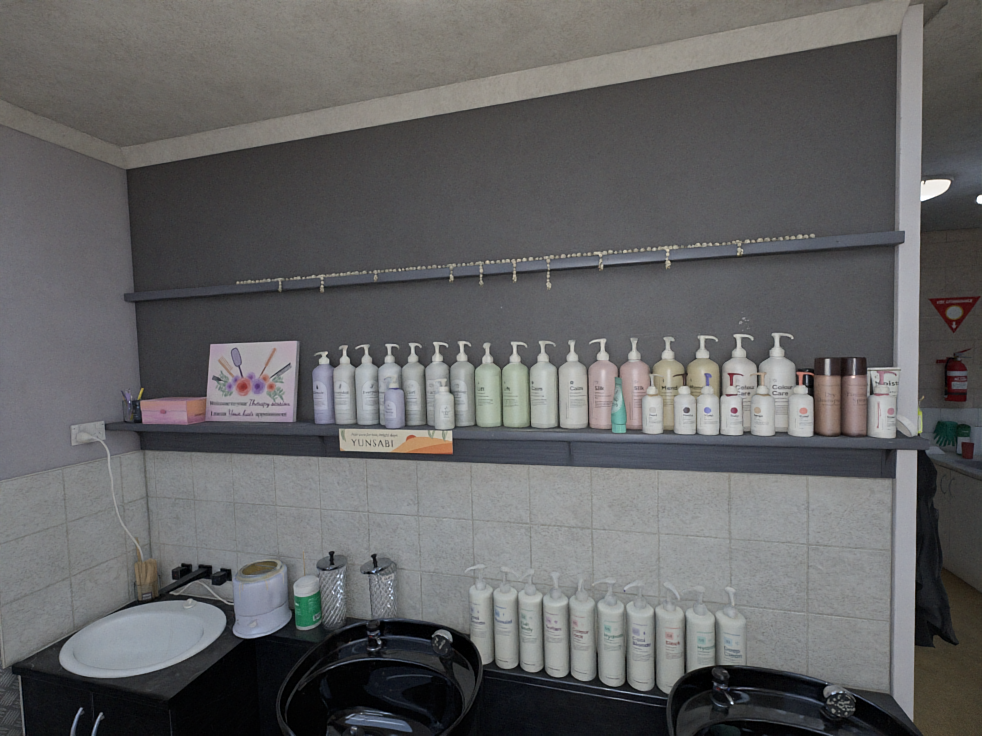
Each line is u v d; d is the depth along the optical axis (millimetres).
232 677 1571
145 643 1765
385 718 1339
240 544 1858
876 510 1272
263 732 1684
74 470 1711
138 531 1937
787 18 1218
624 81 1386
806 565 1325
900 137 1203
